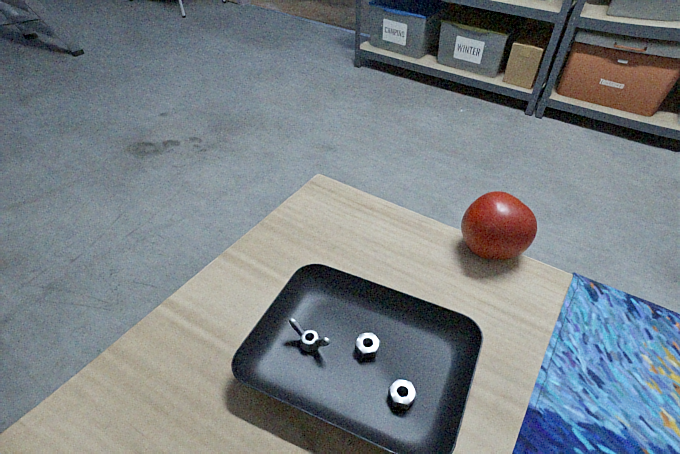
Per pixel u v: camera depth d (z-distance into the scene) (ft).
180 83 8.496
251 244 1.372
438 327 1.139
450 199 6.178
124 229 5.603
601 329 1.163
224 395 1.022
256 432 0.964
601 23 6.537
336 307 1.192
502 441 0.962
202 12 11.306
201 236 5.543
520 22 7.856
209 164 6.646
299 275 1.209
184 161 6.683
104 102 7.896
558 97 7.576
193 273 5.106
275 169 6.601
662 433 0.983
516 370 1.083
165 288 4.942
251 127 7.432
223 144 7.042
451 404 0.990
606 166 6.818
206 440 0.951
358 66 9.188
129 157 6.721
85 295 4.854
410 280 1.279
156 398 1.015
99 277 5.038
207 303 1.207
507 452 0.946
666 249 5.552
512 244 1.248
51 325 4.575
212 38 10.116
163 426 0.970
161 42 9.873
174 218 5.770
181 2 10.775
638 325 1.166
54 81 8.387
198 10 11.402
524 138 7.356
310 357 1.084
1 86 8.128
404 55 8.731
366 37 10.391
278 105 7.994
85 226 5.627
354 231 1.424
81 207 5.884
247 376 1.017
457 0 7.387
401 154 6.964
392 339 1.125
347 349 1.101
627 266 5.331
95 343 4.433
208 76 8.741
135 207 5.908
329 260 1.329
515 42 7.500
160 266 5.173
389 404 1.004
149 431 0.962
